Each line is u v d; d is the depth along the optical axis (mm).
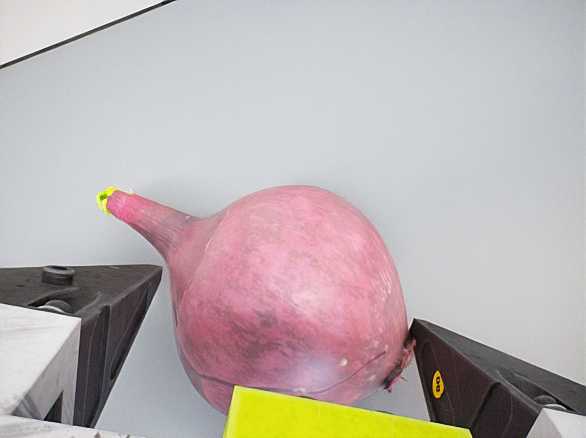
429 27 209
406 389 176
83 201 195
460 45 207
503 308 182
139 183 196
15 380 61
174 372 180
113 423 176
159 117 203
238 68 207
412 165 195
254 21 212
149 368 180
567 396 97
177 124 202
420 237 189
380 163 196
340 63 206
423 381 130
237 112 202
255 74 206
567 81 202
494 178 193
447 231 189
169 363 180
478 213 190
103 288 101
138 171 198
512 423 89
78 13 201
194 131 201
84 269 115
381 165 196
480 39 207
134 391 178
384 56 207
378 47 208
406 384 176
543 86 201
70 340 72
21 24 194
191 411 176
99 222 193
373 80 204
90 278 107
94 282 104
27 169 199
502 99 201
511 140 197
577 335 179
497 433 94
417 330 142
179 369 180
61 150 201
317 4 213
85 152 200
